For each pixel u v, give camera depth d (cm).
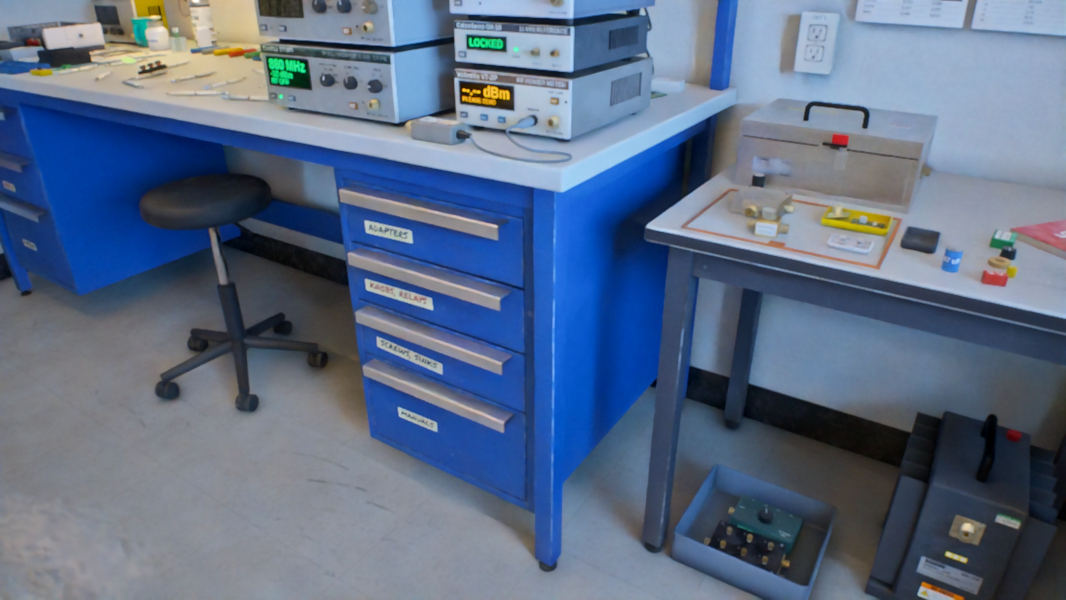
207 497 157.3
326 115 129.3
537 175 98.8
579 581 136.1
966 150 132.9
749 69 149.9
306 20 119.9
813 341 165.7
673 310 117.3
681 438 176.0
